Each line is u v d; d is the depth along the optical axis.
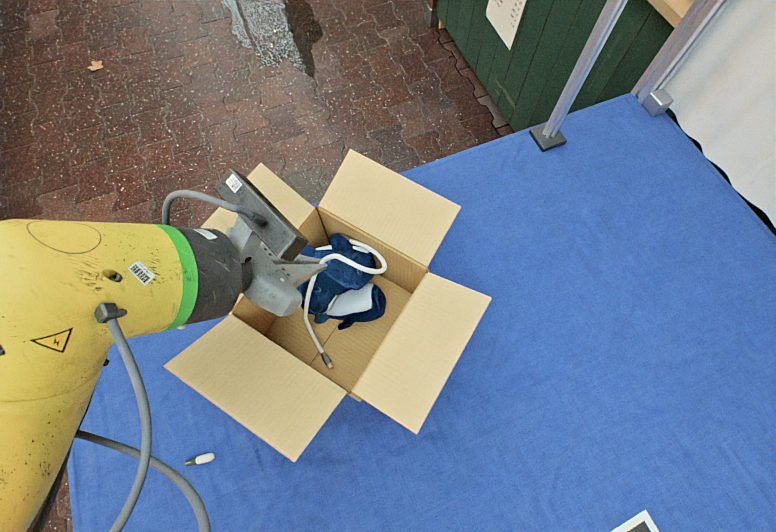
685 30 0.761
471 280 0.731
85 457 0.608
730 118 0.785
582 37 1.184
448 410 0.642
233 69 1.955
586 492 0.599
